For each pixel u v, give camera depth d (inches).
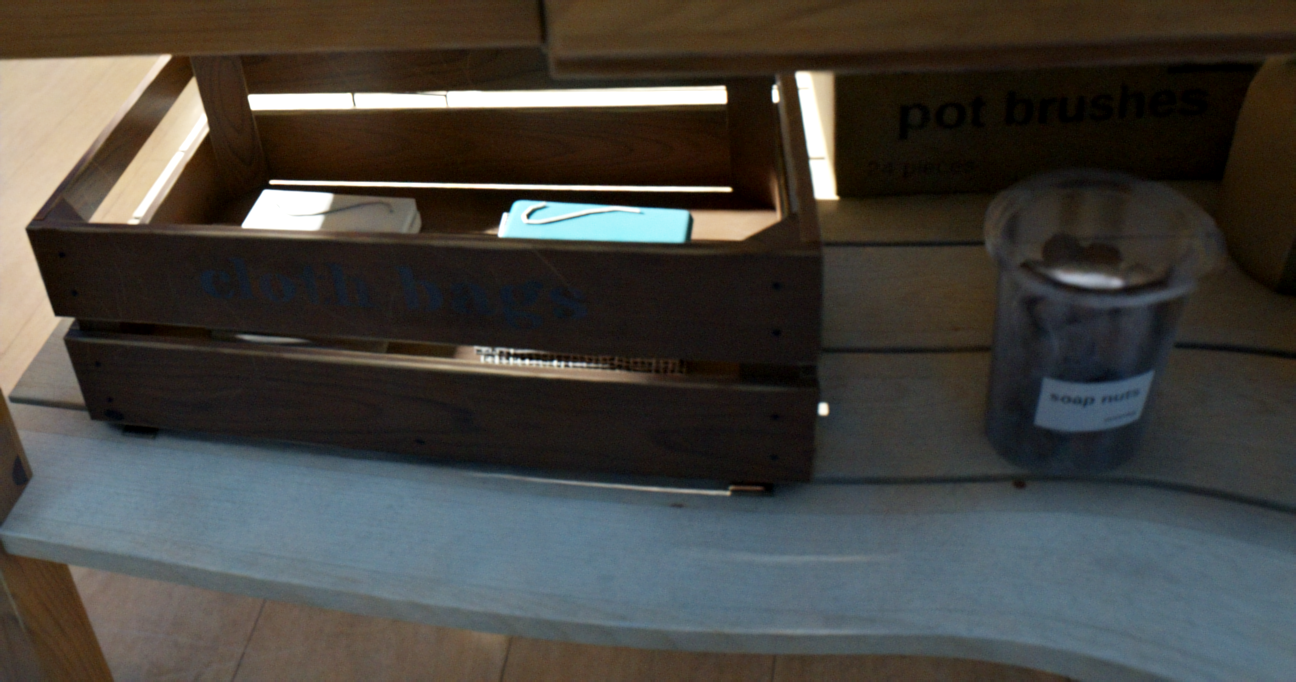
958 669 28.72
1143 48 13.96
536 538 24.43
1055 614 18.90
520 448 25.47
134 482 28.51
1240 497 20.40
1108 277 21.02
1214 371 22.70
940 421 24.10
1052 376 20.94
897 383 25.58
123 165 31.89
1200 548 19.54
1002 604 19.34
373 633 36.10
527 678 33.27
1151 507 20.30
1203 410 21.93
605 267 22.64
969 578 20.09
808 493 23.56
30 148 71.49
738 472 23.72
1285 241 23.62
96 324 28.95
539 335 23.92
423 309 24.67
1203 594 18.90
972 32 14.21
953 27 14.29
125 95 75.46
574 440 24.85
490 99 41.71
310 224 33.63
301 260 25.24
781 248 21.28
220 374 27.70
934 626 19.41
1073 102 28.62
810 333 21.69
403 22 18.01
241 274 26.02
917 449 23.62
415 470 26.93
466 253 23.64
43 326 54.51
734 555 22.69
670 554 23.18
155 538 26.77
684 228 29.91
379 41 18.32
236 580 25.51
